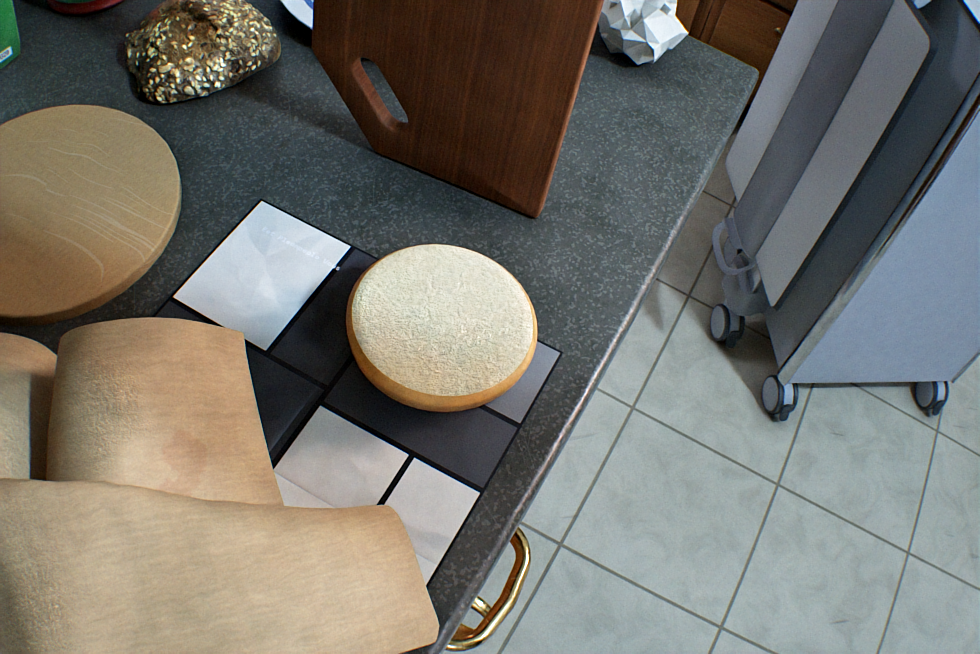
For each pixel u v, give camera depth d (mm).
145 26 600
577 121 627
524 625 1305
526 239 552
